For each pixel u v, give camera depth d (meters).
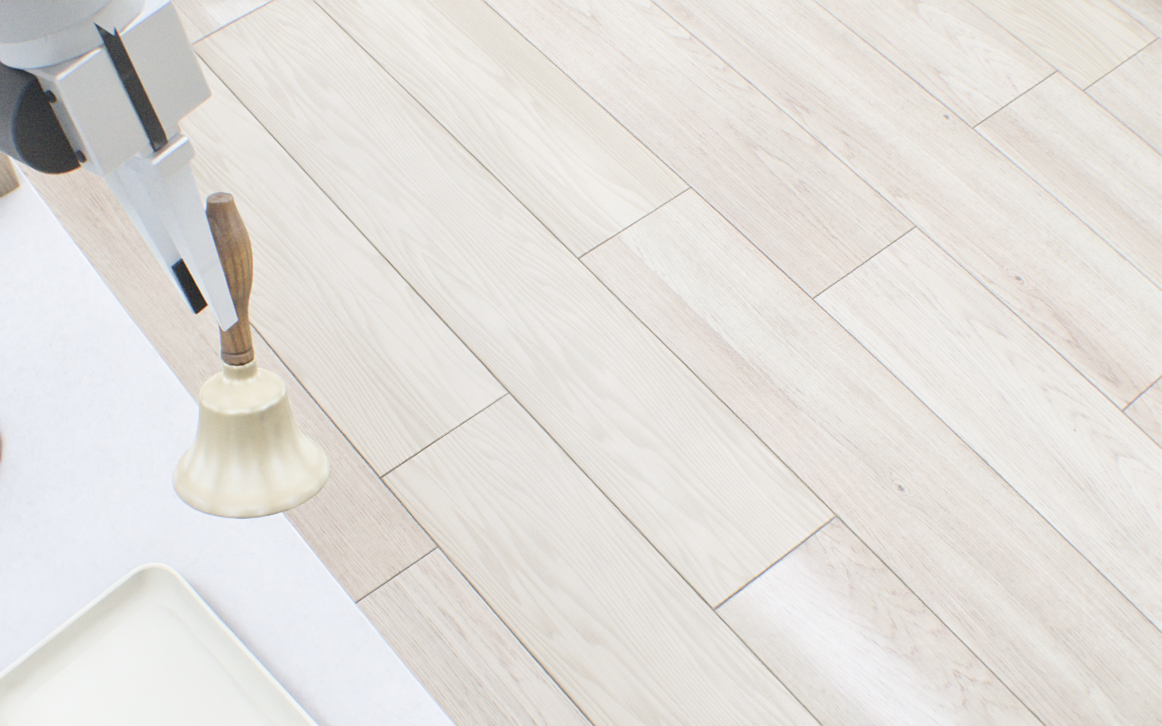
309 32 2.412
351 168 2.264
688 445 2.023
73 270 1.027
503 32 2.411
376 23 2.421
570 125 2.309
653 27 2.419
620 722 1.824
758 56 2.389
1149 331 2.124
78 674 0.870
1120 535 1.955
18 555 0.914
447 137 2.296
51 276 1.024
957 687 1.847
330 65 2.373
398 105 2.329
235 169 2.263
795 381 2.076
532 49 2.391
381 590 1.912
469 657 1.867
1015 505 1.979
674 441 2.026
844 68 2.378
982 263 2.183
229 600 0.902
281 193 2.239
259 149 2.283
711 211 2.226
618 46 2.396
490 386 2.068
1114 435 2.034
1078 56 2.405
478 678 1.852
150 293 2.145
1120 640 1.877
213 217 0.749
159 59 0.656
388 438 2.025
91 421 0.965
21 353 0.991
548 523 1.963
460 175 2.257
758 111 2.328
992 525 1.963
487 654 1.869
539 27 2.417
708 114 2.323
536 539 1.951
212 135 2.298
